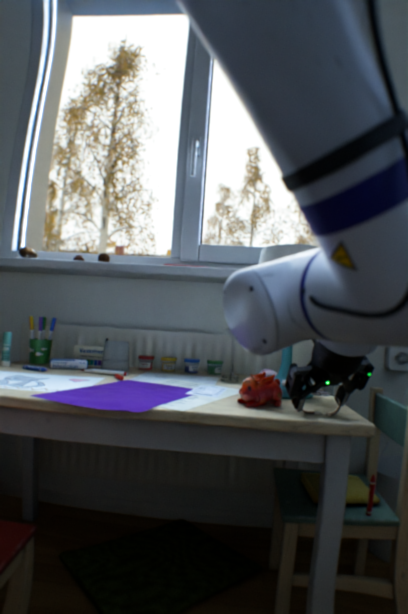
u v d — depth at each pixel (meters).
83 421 0.670
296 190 0.276
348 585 0.724
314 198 0.265
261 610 0.808
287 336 0.380
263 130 0.264
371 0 0.197
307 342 1.181
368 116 0.228
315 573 0.617
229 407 0.666
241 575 0.916
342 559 1.022
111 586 0.827
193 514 1.231
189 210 1.270
